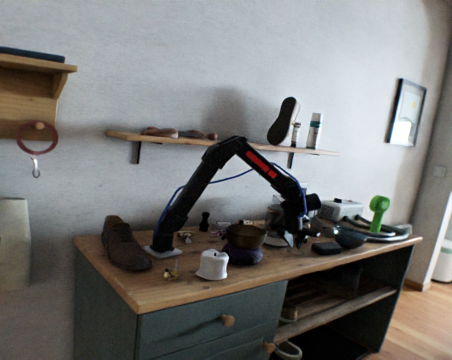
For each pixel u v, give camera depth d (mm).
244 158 1038
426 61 2253
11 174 976
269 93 1485
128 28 1071
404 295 2486
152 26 1115
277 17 1411
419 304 2353
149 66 1145
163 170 1274
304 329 1238
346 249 1310
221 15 1255
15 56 753
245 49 1356
